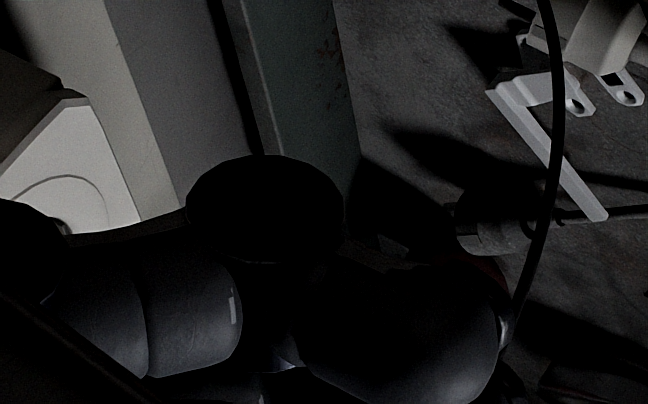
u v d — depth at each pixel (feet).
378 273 0.416
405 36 2.392
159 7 2.232
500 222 2.467
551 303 2.795
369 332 0.410
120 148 1.631
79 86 1.520
